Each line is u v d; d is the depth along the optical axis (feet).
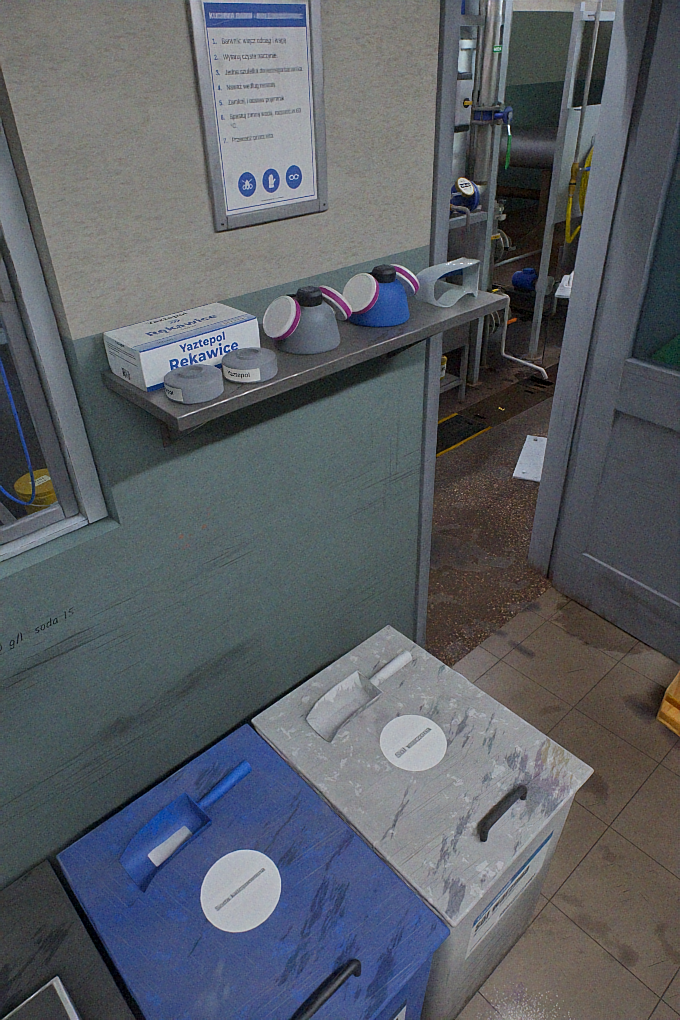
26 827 4.471
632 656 8.030
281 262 4.039
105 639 4.285
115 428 3.735
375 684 4.858
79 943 4.230
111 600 4.193
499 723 4.707
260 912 3.712
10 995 4.004
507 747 4.542
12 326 3.373
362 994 3.372
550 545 8.947
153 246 3.465
